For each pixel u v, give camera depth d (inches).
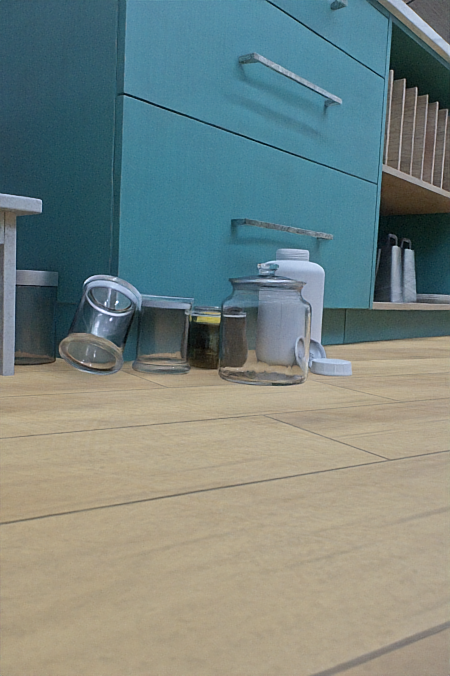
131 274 37.65
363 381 37.11
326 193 54.15
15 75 43.61
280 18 46.67
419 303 78.64
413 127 69.33
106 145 37.00
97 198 37.79
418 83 77.82
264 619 9.74
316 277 42.38
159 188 38.75
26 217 43.35
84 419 23.36
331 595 10.62
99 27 37.02
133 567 11.32
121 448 19.48
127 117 36.25
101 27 36.89
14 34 43.49
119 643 8.91
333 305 56.97
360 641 9.25
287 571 11.45
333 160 54.53
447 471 18.58
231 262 44.94
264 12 45.13
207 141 41.74
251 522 13.78
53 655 8.55
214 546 12.41
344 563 11.90
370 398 31.10
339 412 27.05
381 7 58.59
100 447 19.48
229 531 13.21
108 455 18.62
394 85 67.24
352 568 11.70
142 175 37.57
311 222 52.73
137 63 36.44
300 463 18.71
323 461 19.05
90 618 9.54
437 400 31.44
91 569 11.17
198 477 16.87
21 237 43.90
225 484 16.37
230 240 44.62
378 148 60.85
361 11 55.80
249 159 45.41
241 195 45.09
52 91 40.60
